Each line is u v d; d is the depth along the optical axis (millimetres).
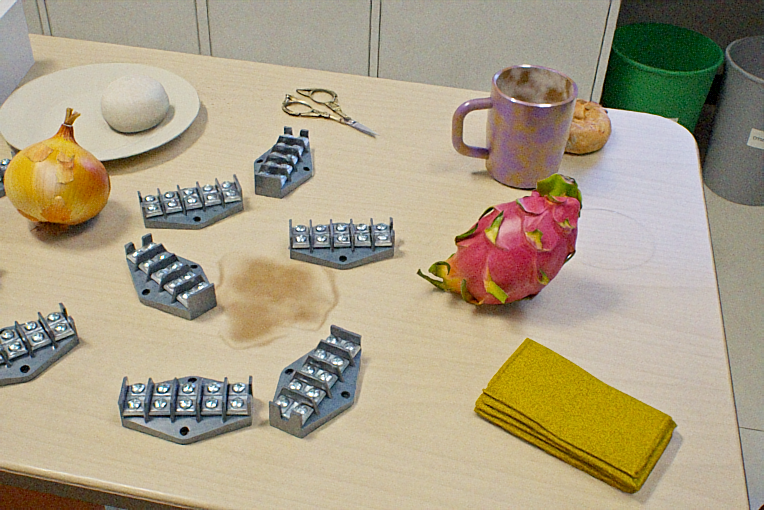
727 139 2072
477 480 580
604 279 743
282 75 996
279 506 558
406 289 723
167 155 861
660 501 572
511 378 623
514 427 607
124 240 757
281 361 655
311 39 2019
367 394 634
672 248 780
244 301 704
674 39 2142
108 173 834
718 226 2067
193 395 607
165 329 676
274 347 666
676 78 1953
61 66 993
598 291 731
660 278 747
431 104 959
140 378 637
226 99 949
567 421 599
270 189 809
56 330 646
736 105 2012
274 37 2034
